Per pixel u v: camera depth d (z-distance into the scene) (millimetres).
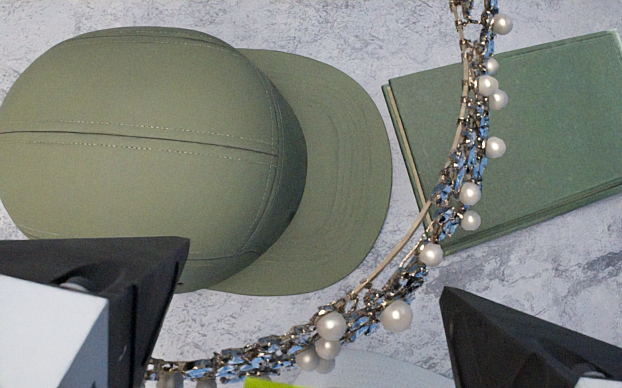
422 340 374
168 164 260
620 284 402
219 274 335
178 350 349
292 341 114
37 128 261
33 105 265
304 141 354
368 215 364
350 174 362
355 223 362
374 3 382
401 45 383
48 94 264
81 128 257
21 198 270
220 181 267
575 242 397
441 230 129
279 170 291
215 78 271
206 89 268
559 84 380
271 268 354
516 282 388
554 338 96
